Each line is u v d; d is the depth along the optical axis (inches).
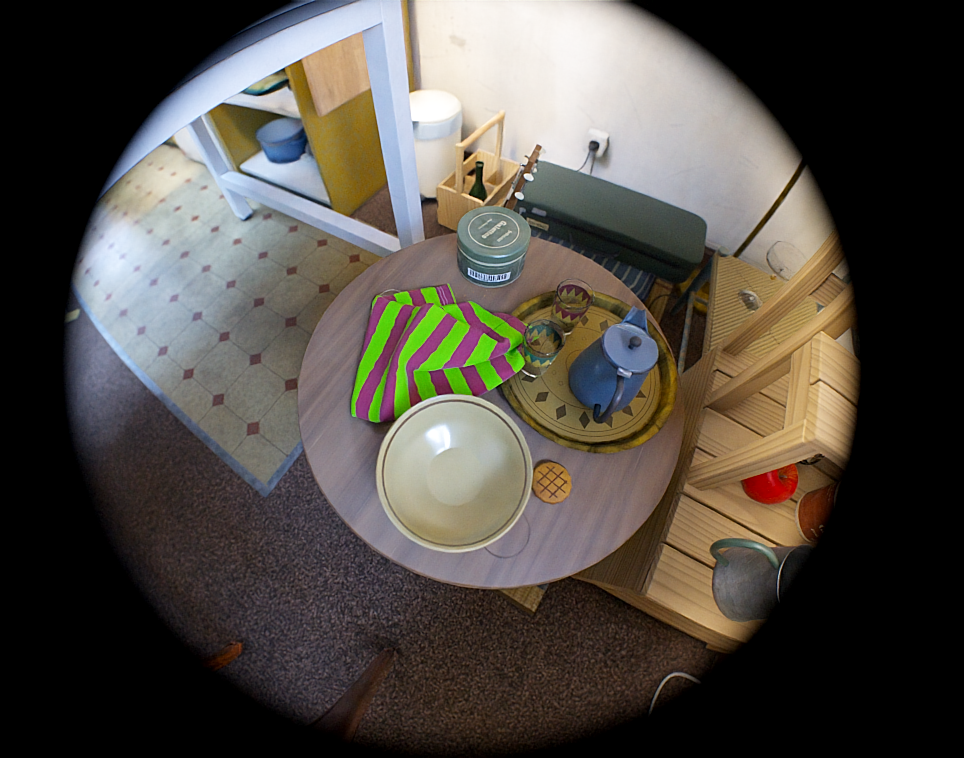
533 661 27.75
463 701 26.22
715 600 16.08
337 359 21.69
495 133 51.51
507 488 17.14
